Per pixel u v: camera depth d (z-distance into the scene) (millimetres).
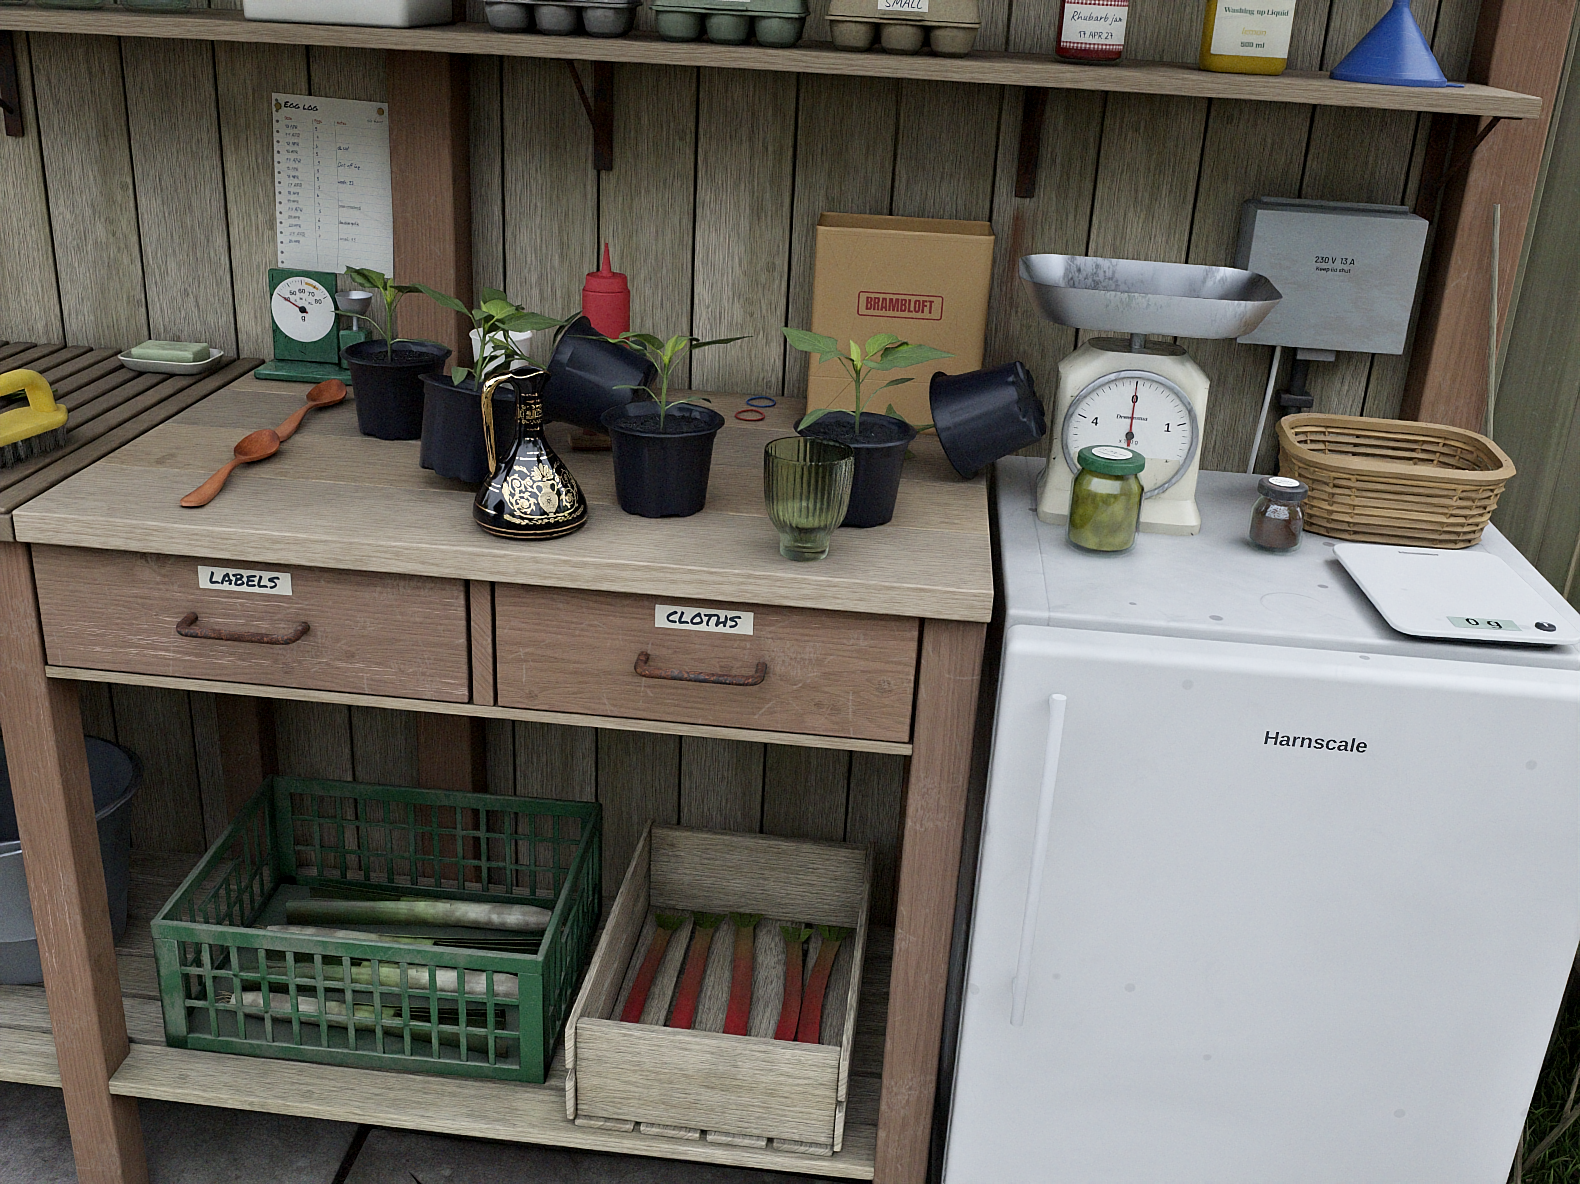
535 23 1607
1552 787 1336
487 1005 1691
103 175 1900
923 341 1750
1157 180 1781
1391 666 1326
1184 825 1384
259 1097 1682
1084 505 1516
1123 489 1501
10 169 1907
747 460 1666
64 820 1561
